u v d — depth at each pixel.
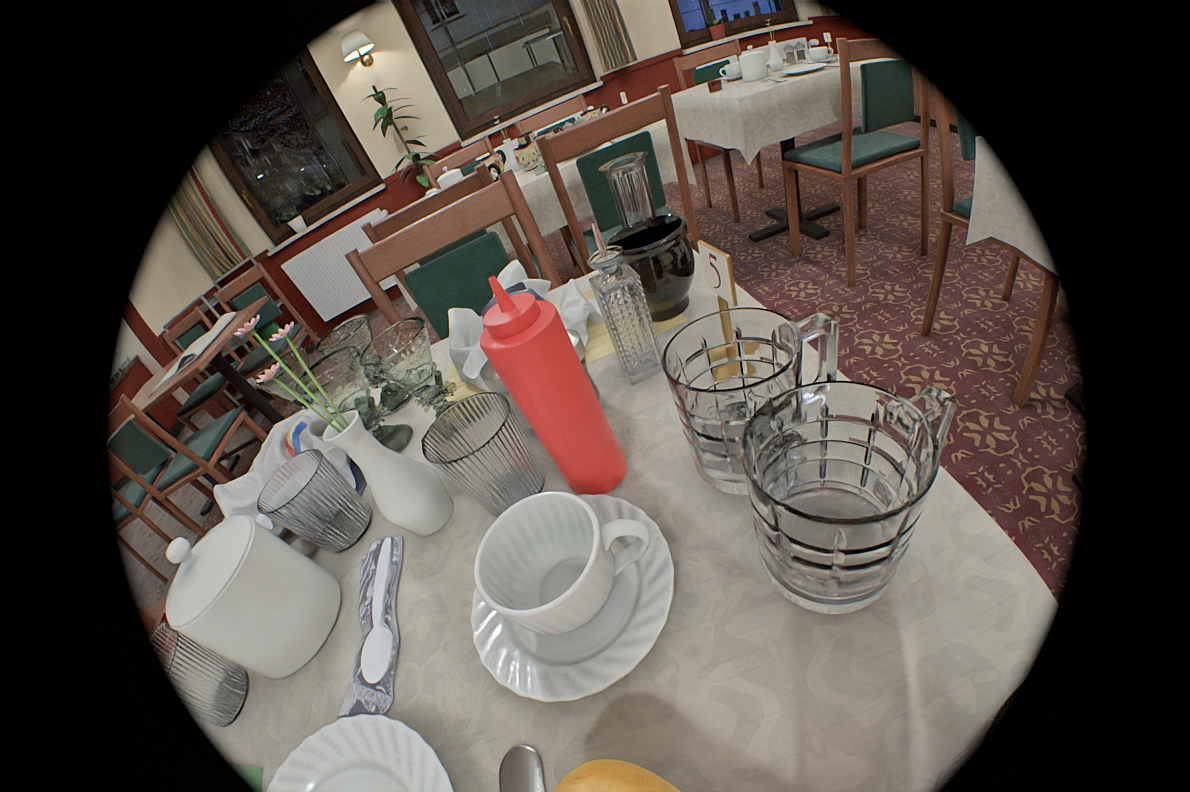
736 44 2.104
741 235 2.274
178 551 0.279
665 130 1.437
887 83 1.147
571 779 0.178
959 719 0.174
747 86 1.540
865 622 0.225
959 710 0.177
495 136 3.150
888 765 0.175
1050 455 0.904
